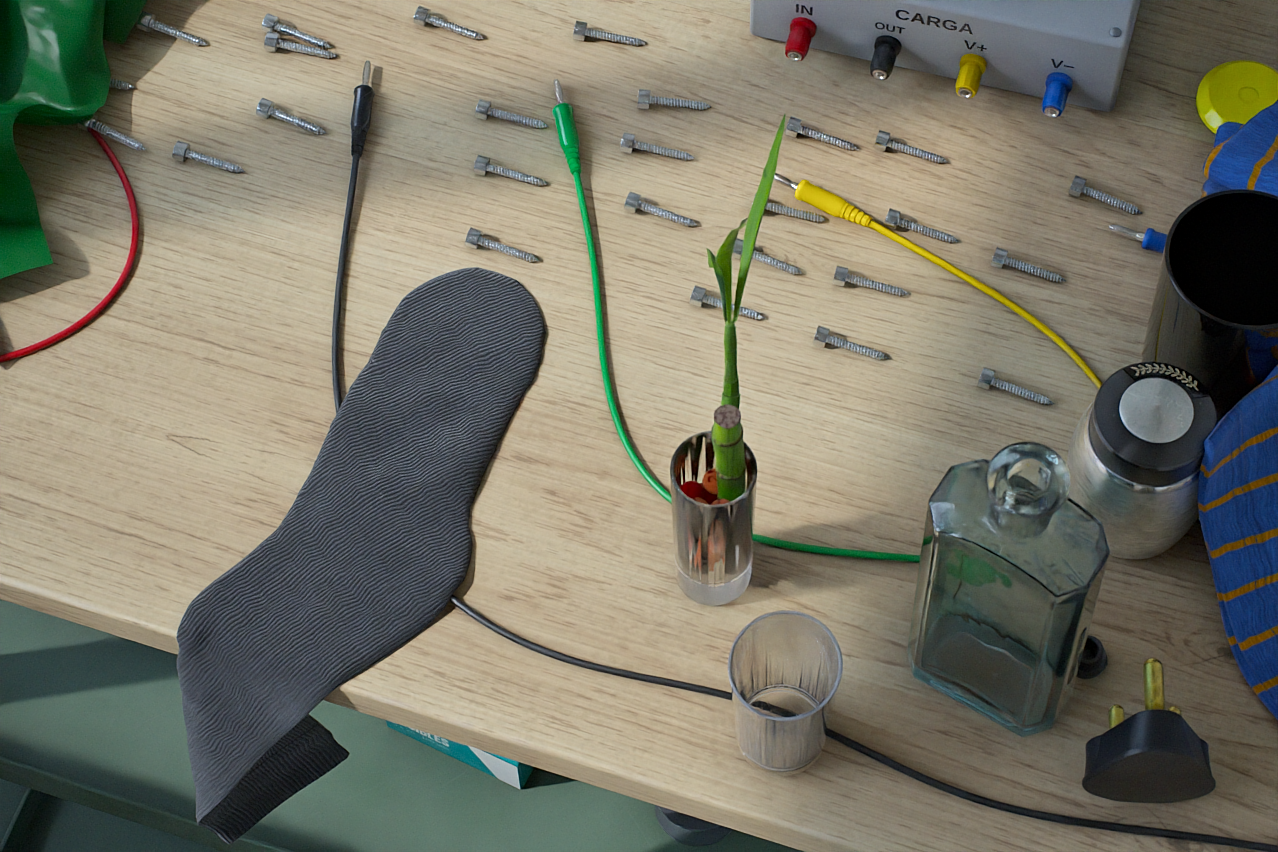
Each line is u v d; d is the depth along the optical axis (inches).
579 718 51.38
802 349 54.97
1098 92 56.78
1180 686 51.42
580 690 51.64
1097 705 51.28
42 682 67.09
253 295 55.83
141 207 56.88
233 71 58.43
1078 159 56.93
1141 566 52.59
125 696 66.87
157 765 66.01
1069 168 56.84
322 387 54.80
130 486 53.86
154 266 56.20
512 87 58.08
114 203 56.94
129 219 56.75
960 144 57.17
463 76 58.24
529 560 52.93
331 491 53.39
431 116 57.78
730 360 48.03
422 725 52.02
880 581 52.56
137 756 66.13
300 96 58.09
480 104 57.42
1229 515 50.76
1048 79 56.67
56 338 55.32
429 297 55.55
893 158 57.04
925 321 55.21
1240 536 50.92
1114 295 55.40
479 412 54.25
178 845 79.32
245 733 53.01
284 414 54.53
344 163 57.28
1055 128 57.31
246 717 52.75
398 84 58.18
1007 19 55.72
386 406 54.34
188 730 53.41
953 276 55.69
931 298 55.46
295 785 58.06
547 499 53.53
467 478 53.53
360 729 66.34
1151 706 49.07
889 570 52.66
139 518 53.53
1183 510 50.61
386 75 58.30
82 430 54.46
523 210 56.64
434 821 65.20
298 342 55.29
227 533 53.33
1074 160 56.93
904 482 53.53
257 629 52.15
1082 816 50.27
